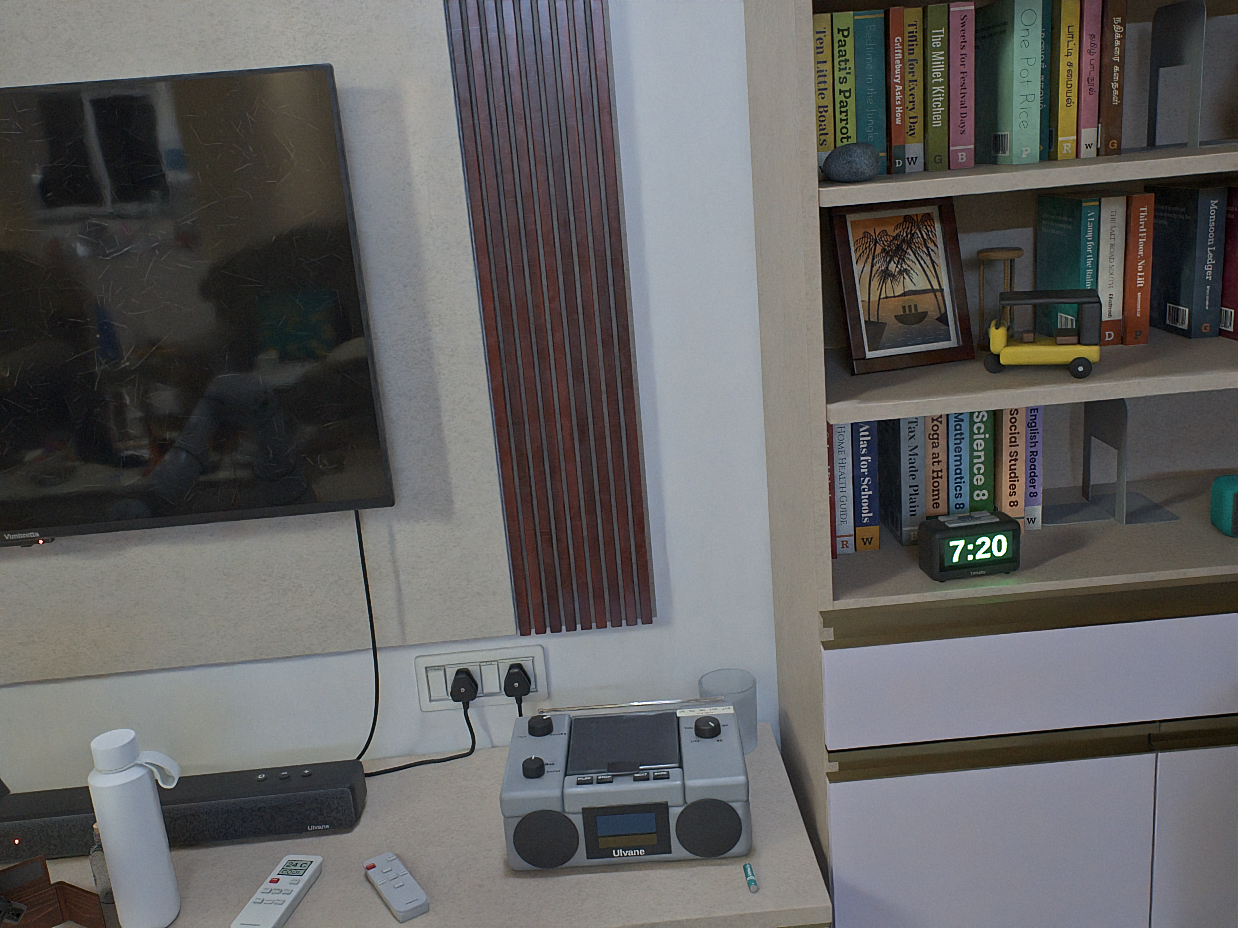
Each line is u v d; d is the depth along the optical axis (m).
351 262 1.448
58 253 1.429
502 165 1.489
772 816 1.493
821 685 1.347
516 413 1.576
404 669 1.699
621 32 1.480
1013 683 1.335
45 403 1.477
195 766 1.724
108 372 1.470
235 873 1.470
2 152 1.396
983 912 1.415
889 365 1.388
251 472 1.513
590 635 1.698
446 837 1.507
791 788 1.553
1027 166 1.279
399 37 1.448
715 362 1.599
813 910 1.319
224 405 1.488
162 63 1.444
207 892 1.437
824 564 1.307
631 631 1.700
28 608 1.623
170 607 1.633
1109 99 1.315
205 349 1.468
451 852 1.474
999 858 1.396
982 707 1.341
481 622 1.660
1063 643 1.324
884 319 1.396
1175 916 1.429
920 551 1.364
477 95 1.465
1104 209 1.392
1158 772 1.375
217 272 1.444
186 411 1.488
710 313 1.581
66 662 1.647
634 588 1.653
